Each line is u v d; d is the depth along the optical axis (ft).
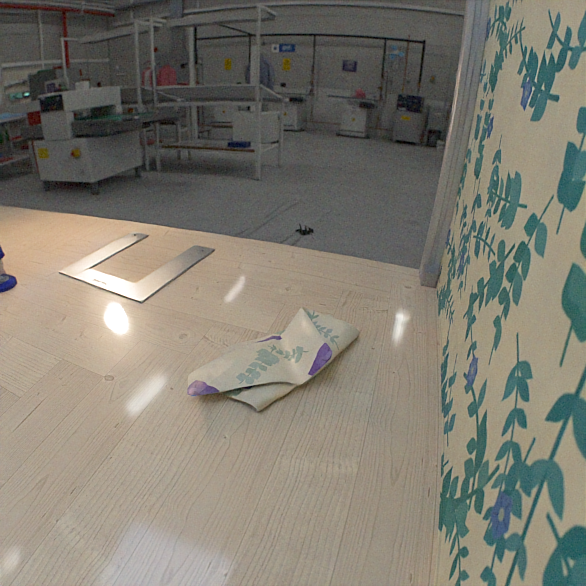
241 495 0.883
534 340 0.572
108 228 2.414
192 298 1.684
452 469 0.850
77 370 1.231
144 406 1.120
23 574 0.610
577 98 0.477
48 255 2.036
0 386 1.113
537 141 0.669
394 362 1.358
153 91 11.965
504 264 0.818
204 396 1.179
